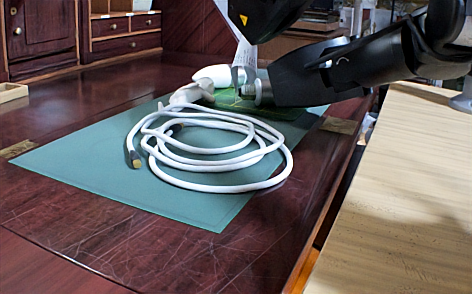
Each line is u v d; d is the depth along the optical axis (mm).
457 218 283
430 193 322
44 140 468
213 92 640
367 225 274
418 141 445
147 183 378
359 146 1244
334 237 260
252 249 290
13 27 691
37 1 724
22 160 409
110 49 974
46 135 484
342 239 258
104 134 494
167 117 567
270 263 275
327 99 505
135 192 360
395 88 714
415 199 312
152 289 244
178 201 349
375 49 440
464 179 351
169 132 484
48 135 484
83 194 351
